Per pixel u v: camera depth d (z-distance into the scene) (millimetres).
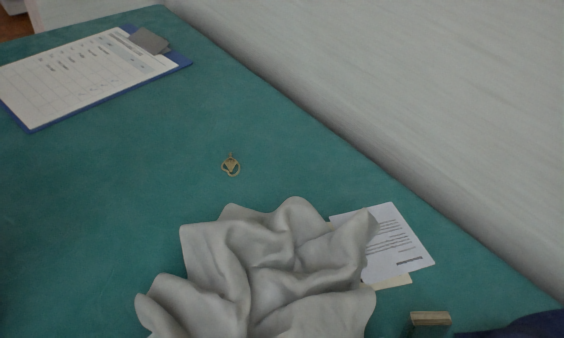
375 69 644
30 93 741
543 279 556
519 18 454
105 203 577
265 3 791
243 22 872
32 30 2419
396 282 510
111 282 492
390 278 514
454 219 637
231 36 930
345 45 674
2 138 661
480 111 535
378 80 648
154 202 582
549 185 501
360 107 702
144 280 495
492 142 538
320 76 750
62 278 492
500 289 512
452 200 626
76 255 515
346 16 648
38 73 788
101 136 676
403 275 518
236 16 884
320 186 620
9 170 612
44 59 824
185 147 666
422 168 648
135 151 654
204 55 875
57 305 467
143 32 899
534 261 557
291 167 646
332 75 725
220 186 610
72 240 531
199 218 566
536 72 463
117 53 853
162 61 838
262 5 800
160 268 508
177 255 523
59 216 557
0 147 646
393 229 569
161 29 948
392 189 625
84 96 742
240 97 772
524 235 553
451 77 548
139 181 609
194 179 617
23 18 2522
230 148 669
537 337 444
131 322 458
